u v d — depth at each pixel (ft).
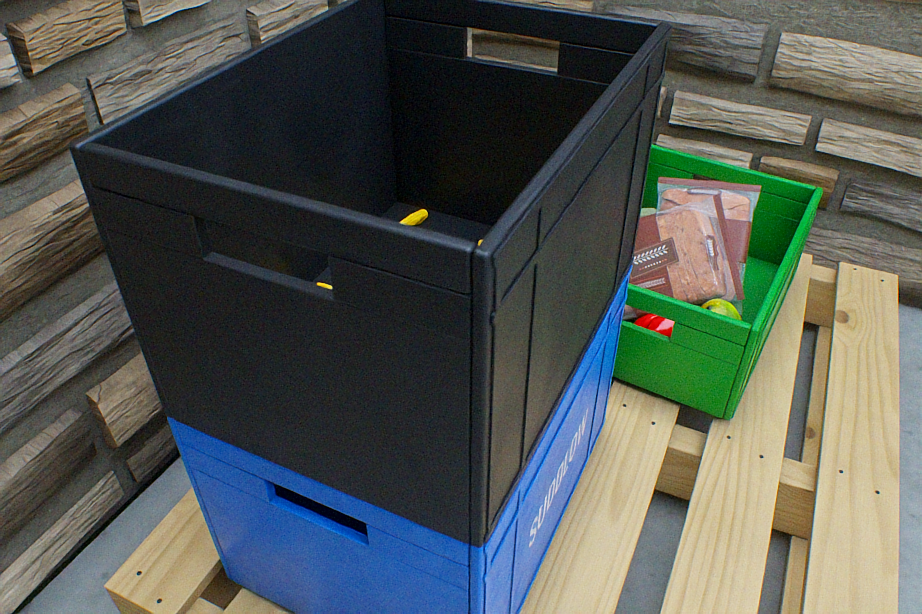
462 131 2.618
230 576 2.576
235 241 2.101
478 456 1.527
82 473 3.136
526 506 2.096
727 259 3.500
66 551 3.136
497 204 2.734
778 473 3.000
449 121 2.618
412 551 1.883
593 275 2.062
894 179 4.177
